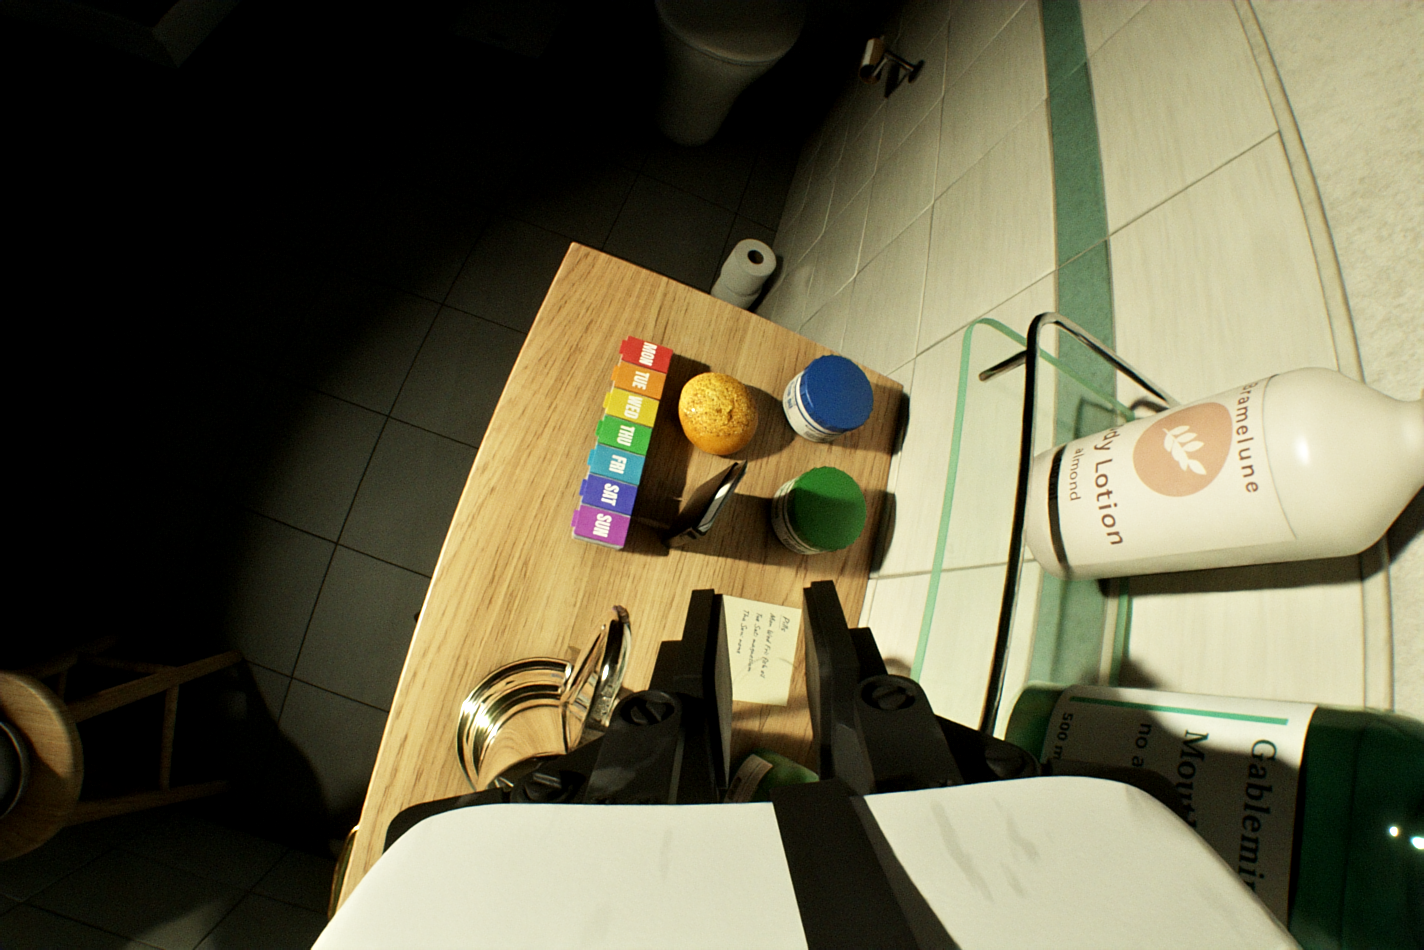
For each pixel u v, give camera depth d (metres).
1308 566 0.192
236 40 1.178
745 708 0.493
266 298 1.121
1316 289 0.213
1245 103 0.266
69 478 0.922
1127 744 0.165
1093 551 0.212
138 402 0.994
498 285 1.304
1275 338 0.230
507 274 1.315
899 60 0.856
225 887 0.742
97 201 1.012
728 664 0.136
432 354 1.228
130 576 0.939
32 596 0.861
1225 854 0.123
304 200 1.182
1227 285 0.262
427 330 1.234
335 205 1.205
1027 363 0.223
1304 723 0.119
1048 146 0.463
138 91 1.065
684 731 0.093
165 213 1.065
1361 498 0.123
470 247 1.298
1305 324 0.216
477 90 1.377
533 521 0.466
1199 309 0.278
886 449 0.586
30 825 0.509
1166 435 0.178
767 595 0.517
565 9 1.493
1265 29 0.266
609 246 1.412
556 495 0.476
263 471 1.068
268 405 1.092
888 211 0.811
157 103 1.079
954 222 0.604
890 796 0.061
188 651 0.957
